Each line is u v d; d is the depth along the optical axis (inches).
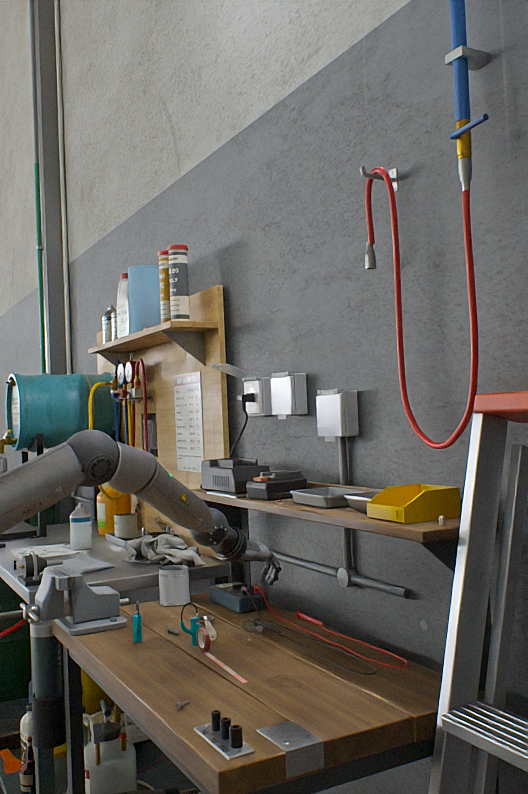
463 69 49.24
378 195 60.96
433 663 56.56
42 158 146.45
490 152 50.27
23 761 93.82
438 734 44.11
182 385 93.68
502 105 49.24
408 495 53.88
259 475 72.36
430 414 56.16
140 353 107.24
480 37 50.78
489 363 50.85
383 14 59.78
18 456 195.95
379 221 60.93
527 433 48.14
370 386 62.55
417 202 56.82
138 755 99.54
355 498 54.99
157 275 96.06
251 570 82.20
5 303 206.65
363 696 48.48
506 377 49.56
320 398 66.32
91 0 129.08
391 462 60.37
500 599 45.22
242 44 80.91
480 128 51.00
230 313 85.10
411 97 57.11
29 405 108.90
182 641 62.03
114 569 82.82
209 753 41.13
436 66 54.61
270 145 76.16
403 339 58.68
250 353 81.11
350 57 63.81
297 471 67.43
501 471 46.45
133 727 100.88
